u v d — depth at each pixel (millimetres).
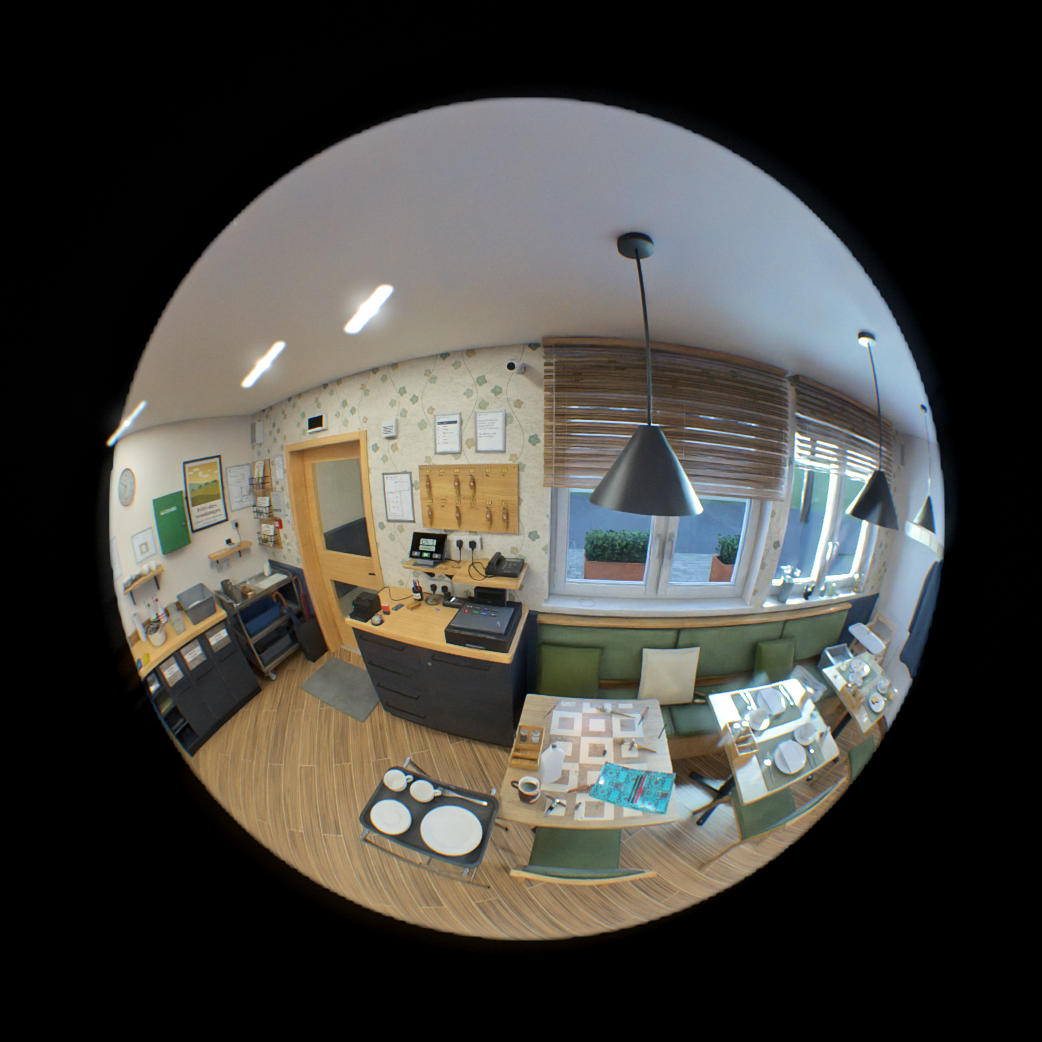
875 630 985
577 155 194
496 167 236
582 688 1481
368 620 1452
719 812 780
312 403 1681
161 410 585
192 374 558
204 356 507
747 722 832
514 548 1653
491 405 1473
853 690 633
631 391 1261
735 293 557
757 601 1444
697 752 1225
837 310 314
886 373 352
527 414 1453
